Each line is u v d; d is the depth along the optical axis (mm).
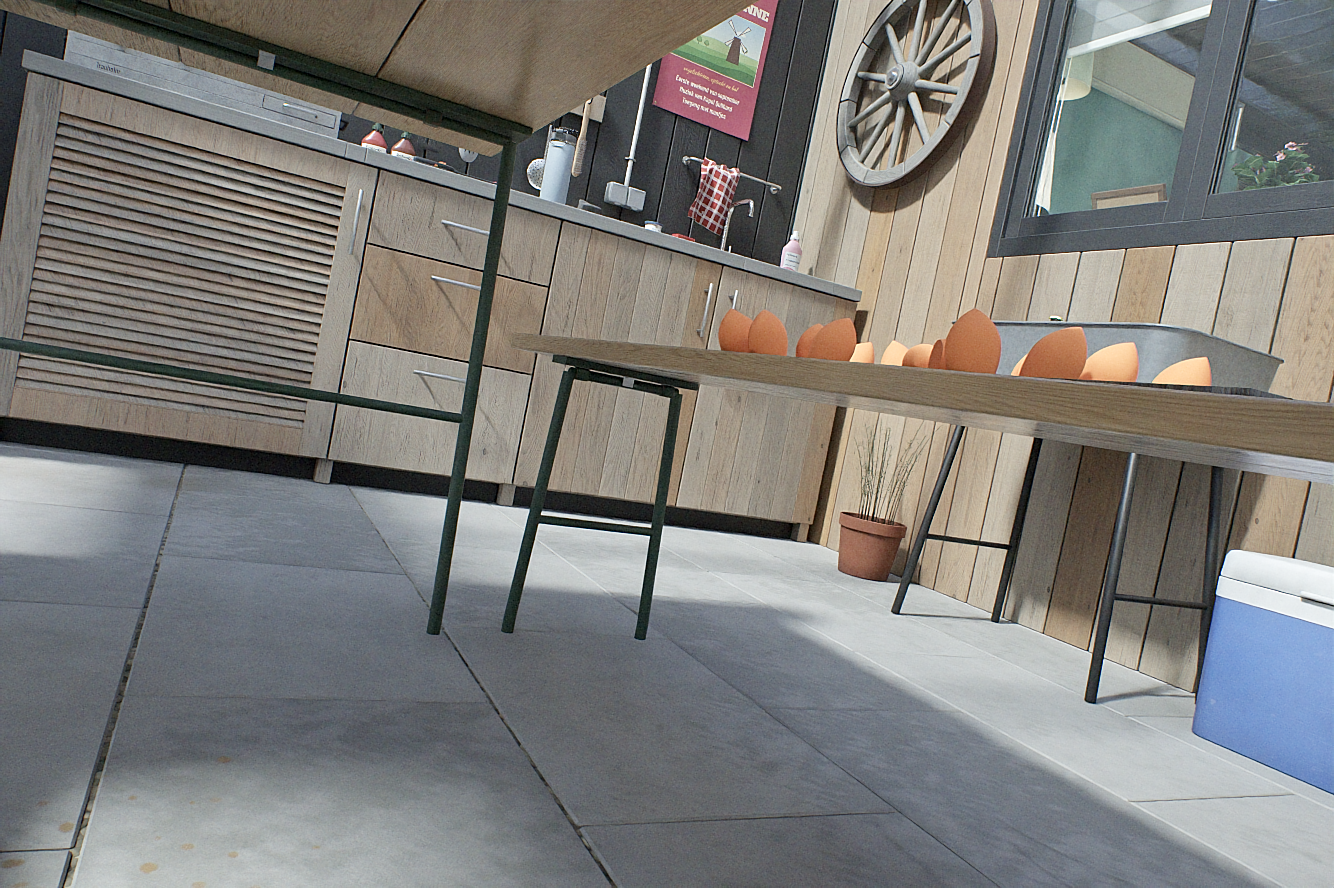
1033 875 933
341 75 1140
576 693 1205
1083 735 1477
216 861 686
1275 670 1512
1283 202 1960
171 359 2249
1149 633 2061
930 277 2897
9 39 2494
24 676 934
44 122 2069
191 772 809
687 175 3432
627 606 1746
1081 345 665
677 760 1048
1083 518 2260
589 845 824
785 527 3180
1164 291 2163
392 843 759
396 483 2576
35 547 1380
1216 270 2054
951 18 3001
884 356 971
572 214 2631
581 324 2693
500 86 1095
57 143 2087
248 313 2308
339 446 2437
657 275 2781
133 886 639
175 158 2196
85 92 2096
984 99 2803
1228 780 1388
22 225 2075
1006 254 2630
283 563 1565
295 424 2387
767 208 3601
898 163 3130
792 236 3425
